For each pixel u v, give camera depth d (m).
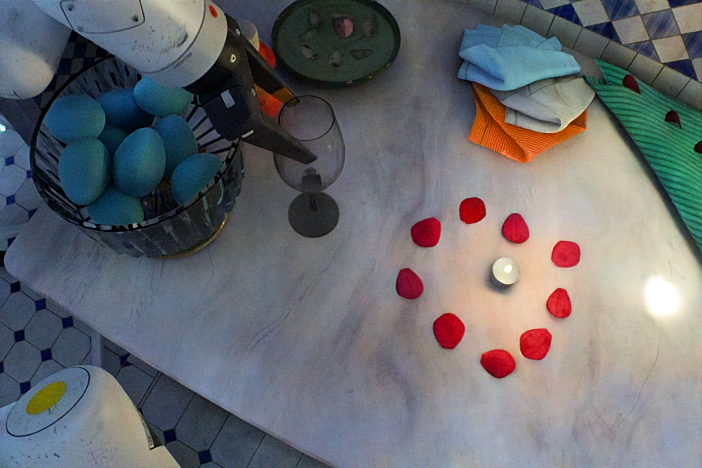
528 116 0.808
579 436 0.664
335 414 0.668
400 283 0.737
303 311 0.720
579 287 0.748
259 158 0.811
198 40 0.382
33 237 0.745
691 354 0.712
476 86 0.847
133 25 0.339
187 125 0.654
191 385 0.675
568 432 0.666
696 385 0.694
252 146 0.819
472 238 0.772
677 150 0.809
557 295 0.737
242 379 0.680
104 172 0.581
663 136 0.817
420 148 0.829
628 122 0.837
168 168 0.637
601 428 0.669
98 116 0.591
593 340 0.717
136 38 0.349
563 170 0.825
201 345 0.695
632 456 0.654
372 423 0.665
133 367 1.444
